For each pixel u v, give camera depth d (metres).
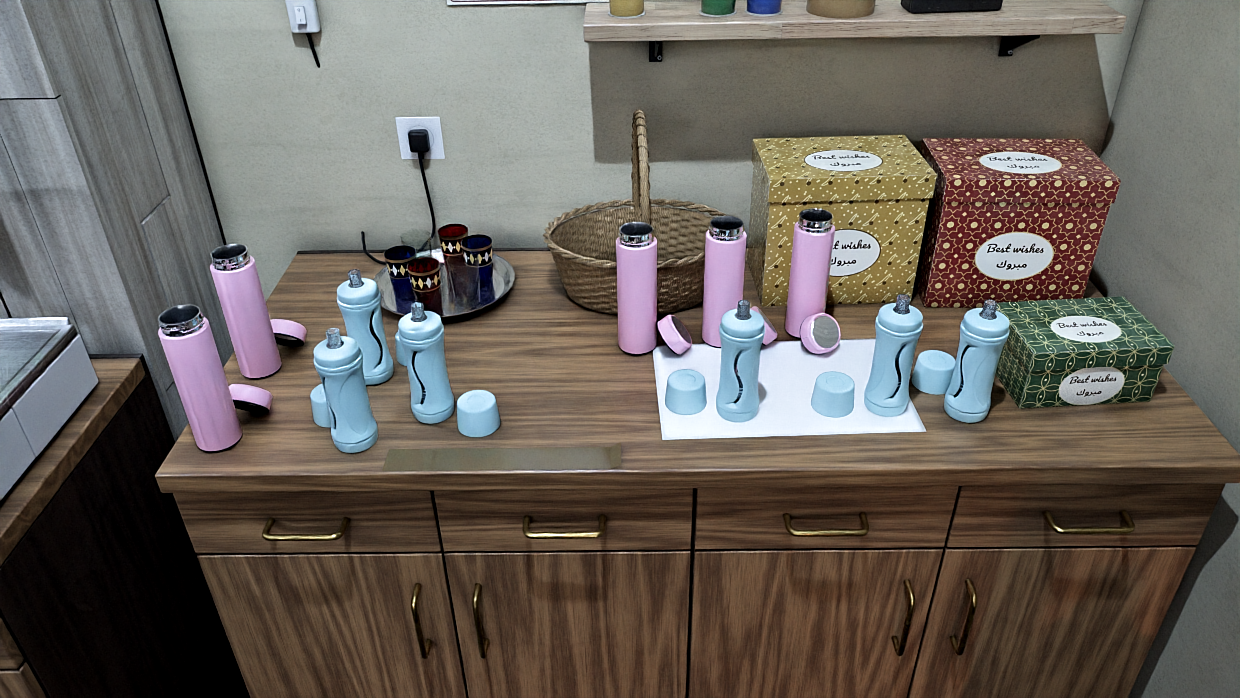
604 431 1.337
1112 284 1.700
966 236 1.532
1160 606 1.438
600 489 1.310
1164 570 1.394
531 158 1.749
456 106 1.694
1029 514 1.332
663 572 1.402
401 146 1.736
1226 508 1.380
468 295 1.669
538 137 1.726
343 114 1.703
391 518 1.343
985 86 1.668
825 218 1.458
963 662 1.515
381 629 1.477
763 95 1.680
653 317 1.473
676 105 1.691
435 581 1.415
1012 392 1.384
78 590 1.346
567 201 1.797
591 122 1.709
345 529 1.326
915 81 1.664
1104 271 1.728
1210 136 1.408
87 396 1.431
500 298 1.621
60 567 1.304
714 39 1.476
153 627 1.554
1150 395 1.367
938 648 1.496
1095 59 1.641
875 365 1.327
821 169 1.516
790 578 1.408
